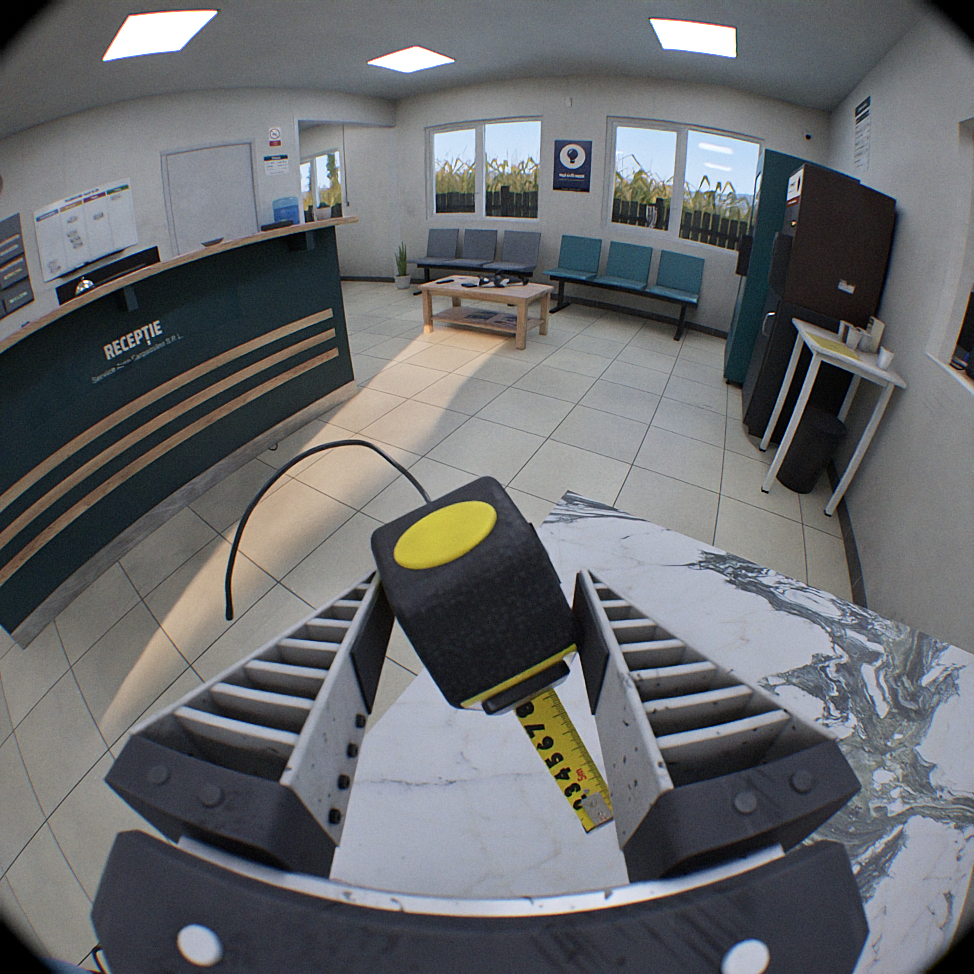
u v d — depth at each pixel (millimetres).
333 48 1867
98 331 1023
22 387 786
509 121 3441
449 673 94
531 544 98
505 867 248
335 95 3010
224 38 1165
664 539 557
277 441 2058
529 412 2308
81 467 1108
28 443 863
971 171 406
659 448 2042
